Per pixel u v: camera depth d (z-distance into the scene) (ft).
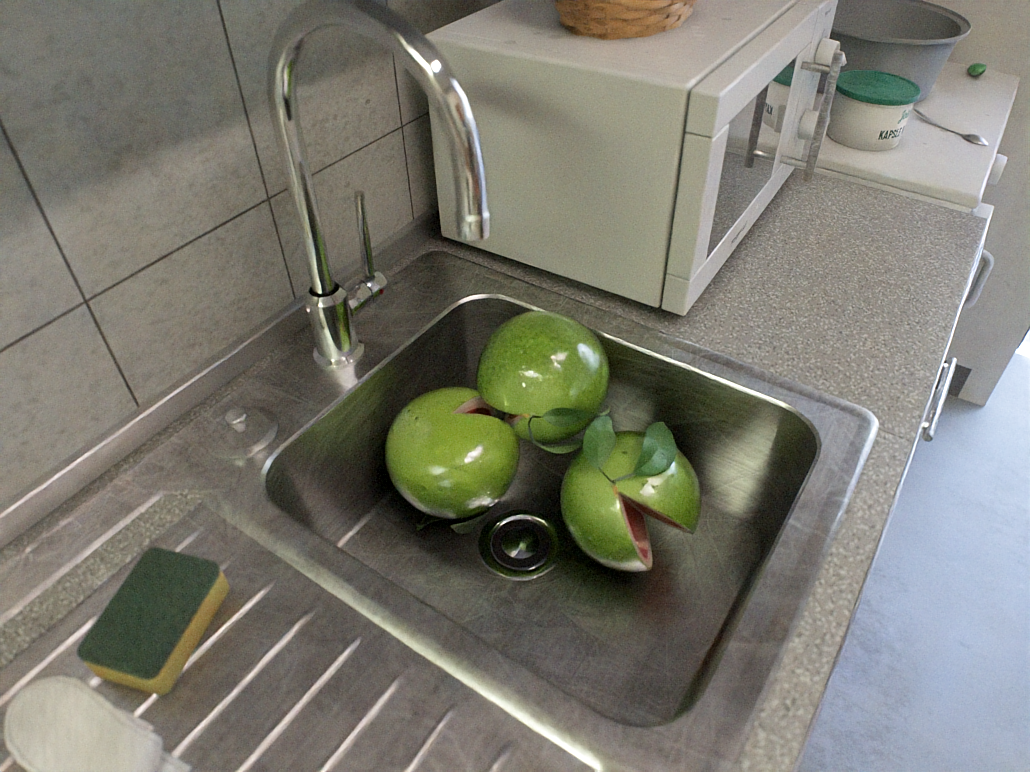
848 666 4.470
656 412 2.573
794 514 1.940
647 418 2.613
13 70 1.546
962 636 4.587
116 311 1.994
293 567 1.871
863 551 1.855
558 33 2.412
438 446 2.298
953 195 3.314
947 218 3.103
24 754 1.497
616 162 2.309
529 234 2.692
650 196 2.315
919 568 4.980
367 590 1.794
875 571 4.975
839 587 1.779
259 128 2.170
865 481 2.027
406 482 2.327
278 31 1.696
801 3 2.704
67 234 1.795
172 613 1.650
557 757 1.509
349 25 1.558
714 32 2.405
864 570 1.813
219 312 2.305
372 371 2.412
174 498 2.029
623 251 2.503
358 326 2.587
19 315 1.765
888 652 4.528
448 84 1.524
